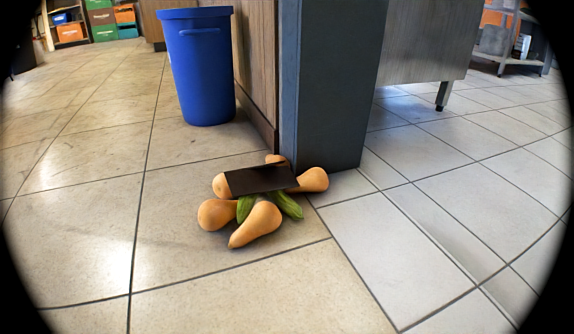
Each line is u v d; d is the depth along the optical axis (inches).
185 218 22.38
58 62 96.75
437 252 19.17
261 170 24.02
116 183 26.47
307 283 17.24
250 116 40.34
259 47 29.33
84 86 60.11
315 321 15.01
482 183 26.66
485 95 54.85
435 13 32.32
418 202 24.22
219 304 15.87
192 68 33.41
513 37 70.21
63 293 15.49
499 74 71.82
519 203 23.65
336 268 18.23
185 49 31.99
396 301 15.95
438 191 25.62
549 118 44.93
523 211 22.62
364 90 23.85
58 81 66.93
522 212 22.51
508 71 82.51
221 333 14.30
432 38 34.36
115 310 15.01
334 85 22.40
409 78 36.71
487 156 31.60
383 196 25.02
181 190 25.67
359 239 20.50
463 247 19.44
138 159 30.62
